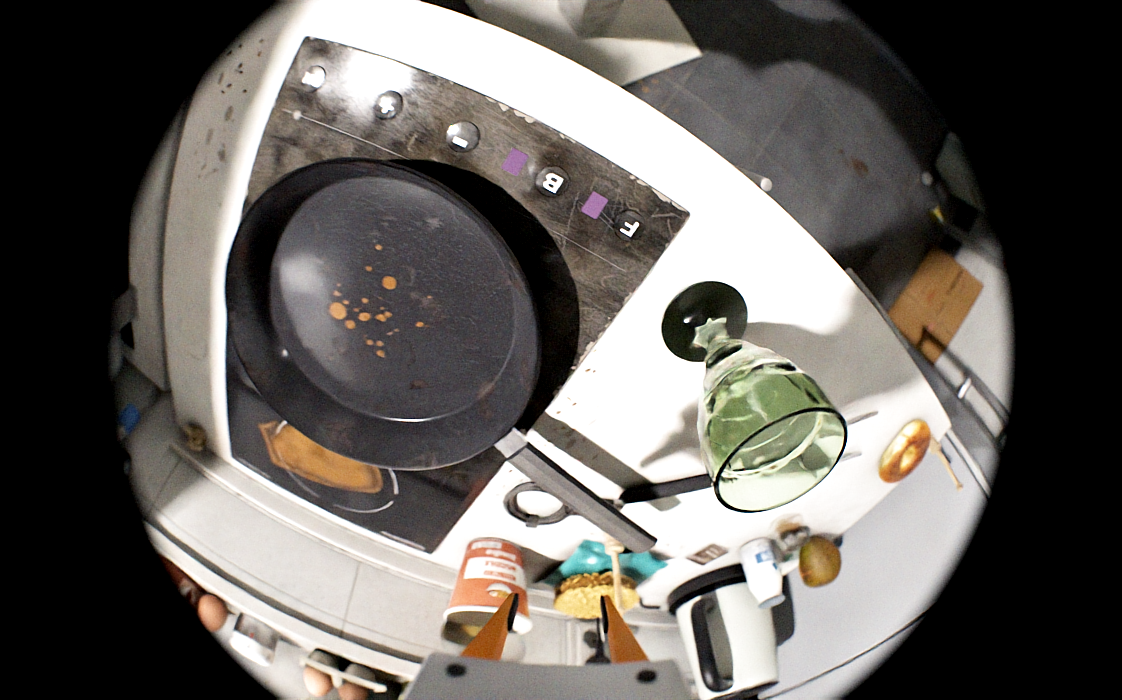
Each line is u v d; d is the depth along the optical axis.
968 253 0.929
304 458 0.372
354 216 0.240
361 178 0.227
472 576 0.394
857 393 0.343
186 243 0.243
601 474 0.385
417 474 0.379
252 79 0.180
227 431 0.360
